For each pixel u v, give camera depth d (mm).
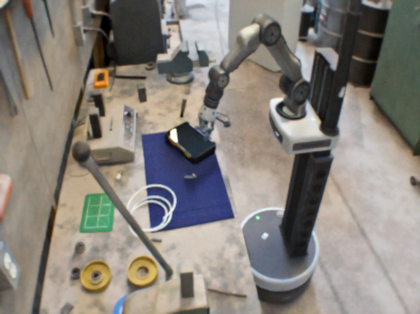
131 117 1615
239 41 1143
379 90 3377
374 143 3080
